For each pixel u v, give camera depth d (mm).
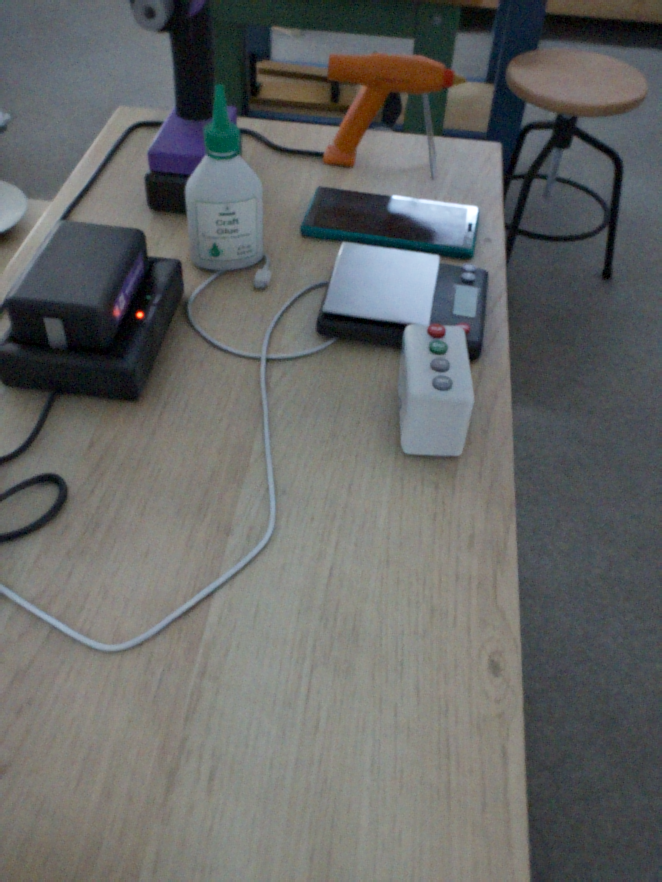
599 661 1485
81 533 526
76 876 388
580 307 2224
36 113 2881
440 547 530
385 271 692
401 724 446
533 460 1823
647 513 1731
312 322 685
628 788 1328
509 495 563
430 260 707
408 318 649
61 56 3225
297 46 3392
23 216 1040
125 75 3128
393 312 653
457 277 704
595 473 1804
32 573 503
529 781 1330
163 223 780
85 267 607
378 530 537
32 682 454
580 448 1855
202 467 569
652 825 1290
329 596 501
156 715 444
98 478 558
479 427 607
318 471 571
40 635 474
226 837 402
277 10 1834
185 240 762
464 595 505
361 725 445
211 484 558
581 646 1505
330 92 2482
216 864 394
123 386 597
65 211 778
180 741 435
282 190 831
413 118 1960
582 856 1254
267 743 436
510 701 458
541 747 1370
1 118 2243
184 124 793
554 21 3713
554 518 1711
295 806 414
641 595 1587
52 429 588
